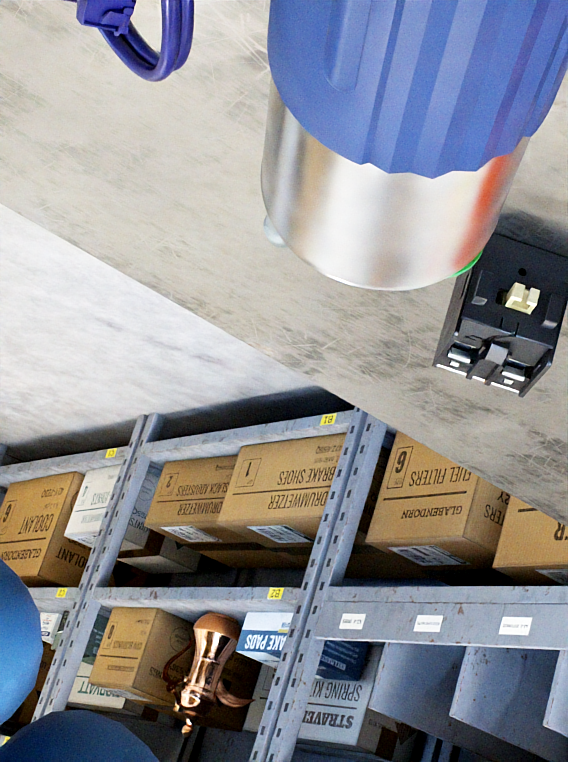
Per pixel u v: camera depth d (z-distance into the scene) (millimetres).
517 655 2614
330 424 3202
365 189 260
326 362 510
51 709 3630
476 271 384
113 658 3613
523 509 2685
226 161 396
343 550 2980
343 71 230
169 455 3796
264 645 3163
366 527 3166
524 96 238
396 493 2971
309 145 259
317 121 248
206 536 3699
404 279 289
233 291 477
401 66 225
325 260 289
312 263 293
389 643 2731
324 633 2887
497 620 2516
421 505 2888
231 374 3452
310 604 2984
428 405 519
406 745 3178
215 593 3269
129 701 3896
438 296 434
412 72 225
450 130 238
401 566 3322
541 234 381
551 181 356
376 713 3138
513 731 2587
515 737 2588
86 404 4024
